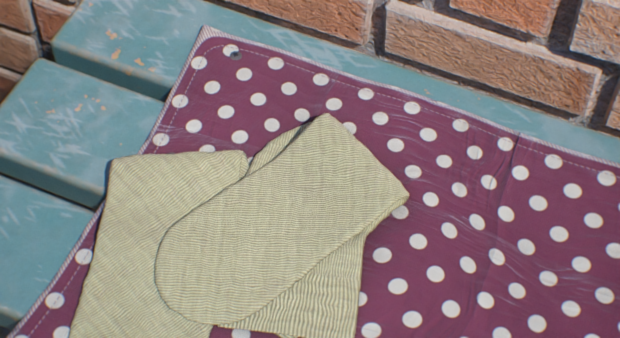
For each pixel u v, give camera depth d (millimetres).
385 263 669
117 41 778
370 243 677
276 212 678
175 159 693
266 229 670
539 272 666
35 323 640
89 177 705
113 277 655
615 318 647
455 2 843
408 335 639
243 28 787
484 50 873
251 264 654
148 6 799
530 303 652
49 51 1163
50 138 724
